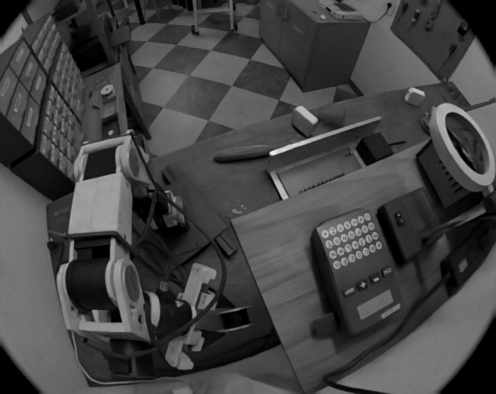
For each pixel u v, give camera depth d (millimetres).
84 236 224
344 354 262
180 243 650
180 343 305
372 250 277
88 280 195
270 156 682
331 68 1886
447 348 161
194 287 329
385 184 355
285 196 729
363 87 1968
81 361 536
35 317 464
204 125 1948
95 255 231
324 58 1750
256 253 320
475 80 847
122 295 195
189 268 668
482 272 254
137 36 2551
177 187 721
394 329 269
